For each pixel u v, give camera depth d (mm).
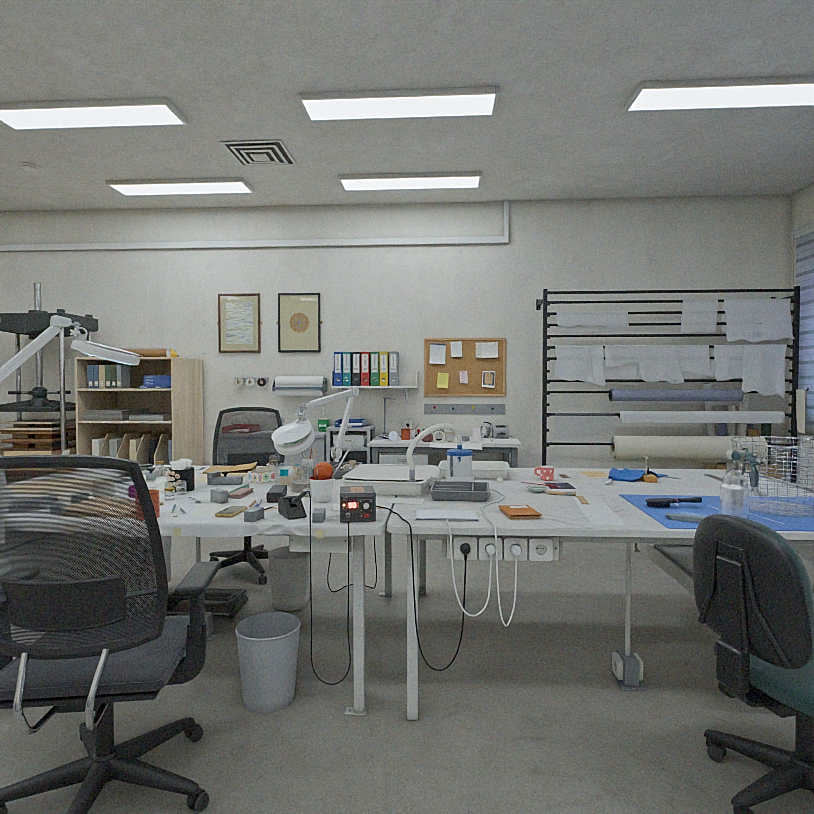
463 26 2730
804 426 4763
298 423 3081
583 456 5379
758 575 1513
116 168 4527
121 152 4214
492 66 3075
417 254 5418
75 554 1442
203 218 5536
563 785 1764
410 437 5179
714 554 1644
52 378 5682
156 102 3404
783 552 1460
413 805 1681
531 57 2991
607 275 5314
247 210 5507
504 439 5074
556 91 3340
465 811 1657
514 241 5357
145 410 5435
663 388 5314
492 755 1906
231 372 5566
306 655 2608
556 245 5334
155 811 1658
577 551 4215
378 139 3994
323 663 2533
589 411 5363
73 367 5665
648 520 2100
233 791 1739
